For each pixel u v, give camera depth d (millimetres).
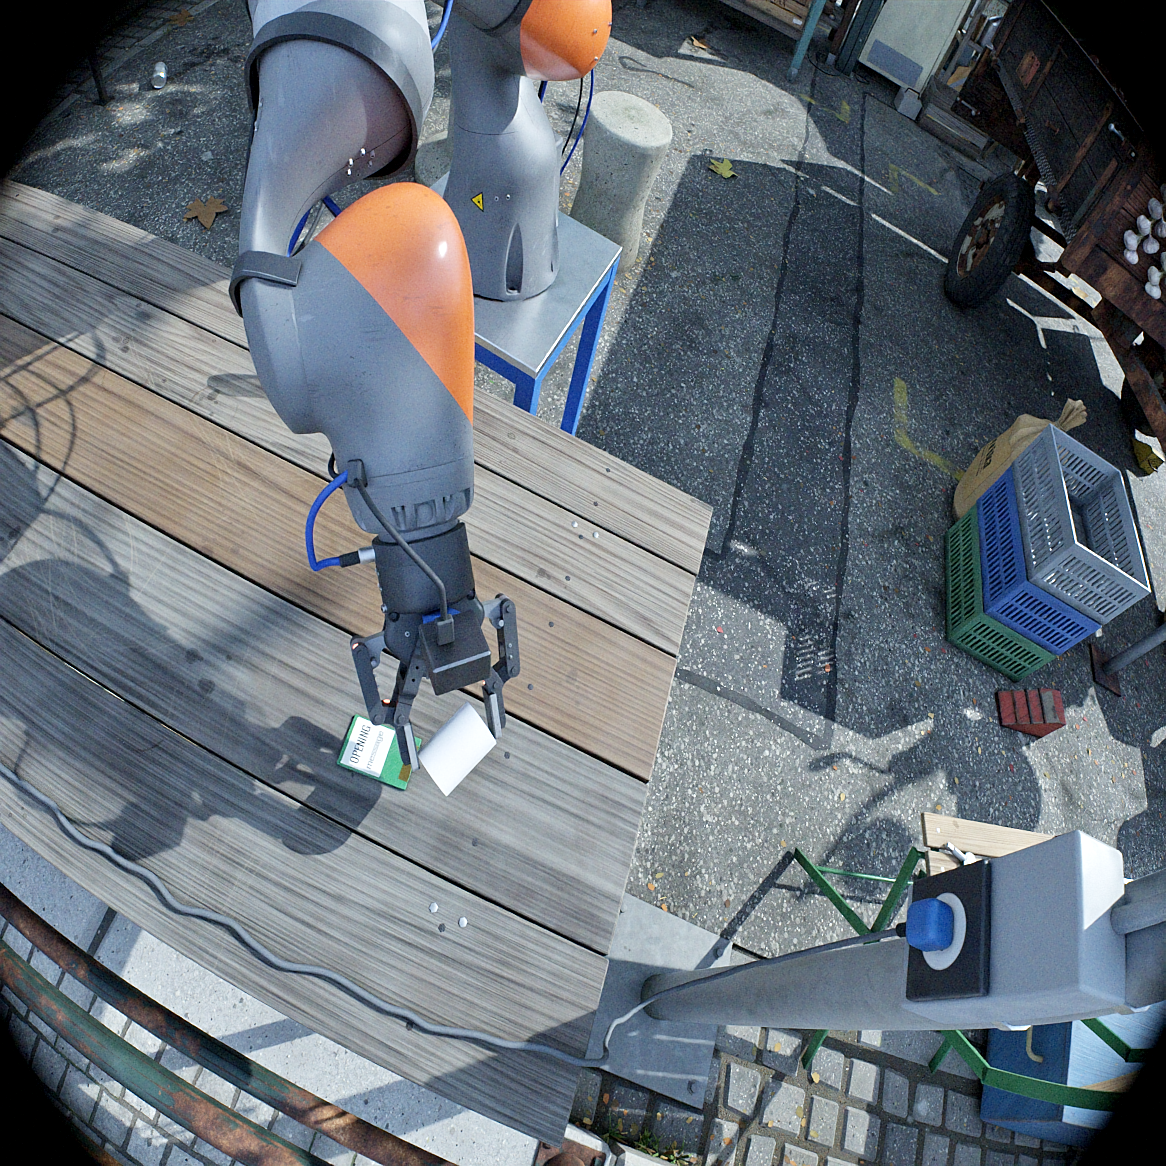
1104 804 1748
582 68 776
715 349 2197
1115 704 1948
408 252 375
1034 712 1741
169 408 697
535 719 643
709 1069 1200
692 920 1331
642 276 2284
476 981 527
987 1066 780
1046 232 2754
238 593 624
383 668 628
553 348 1003
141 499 640
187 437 687
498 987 529
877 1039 1303
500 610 510
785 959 592
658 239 2419
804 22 3626
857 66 4039
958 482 2225
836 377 2307
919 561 1986
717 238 2530
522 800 605
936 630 1873
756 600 1752
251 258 363
